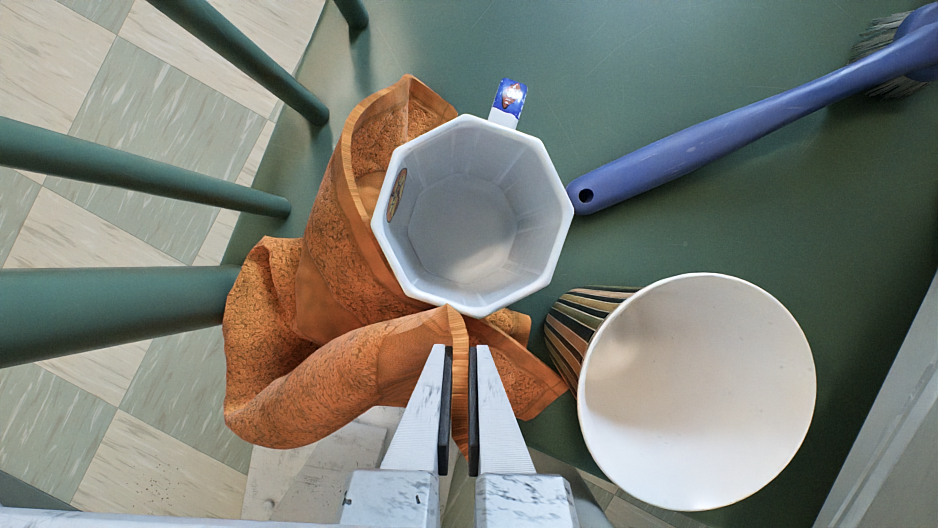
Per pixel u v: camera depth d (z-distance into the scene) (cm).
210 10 14.0
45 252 68.1
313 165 23.7
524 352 21.8
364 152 19.9
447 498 72.4
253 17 66.4
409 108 22.9
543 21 23.4
